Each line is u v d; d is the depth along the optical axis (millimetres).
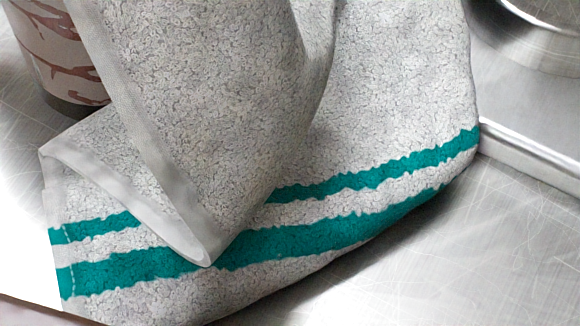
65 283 408
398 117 452
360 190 439
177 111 339
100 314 406
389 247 459
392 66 460
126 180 427
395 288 450
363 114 458
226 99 341
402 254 458
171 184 356
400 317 443
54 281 447
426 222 466
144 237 418
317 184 440
